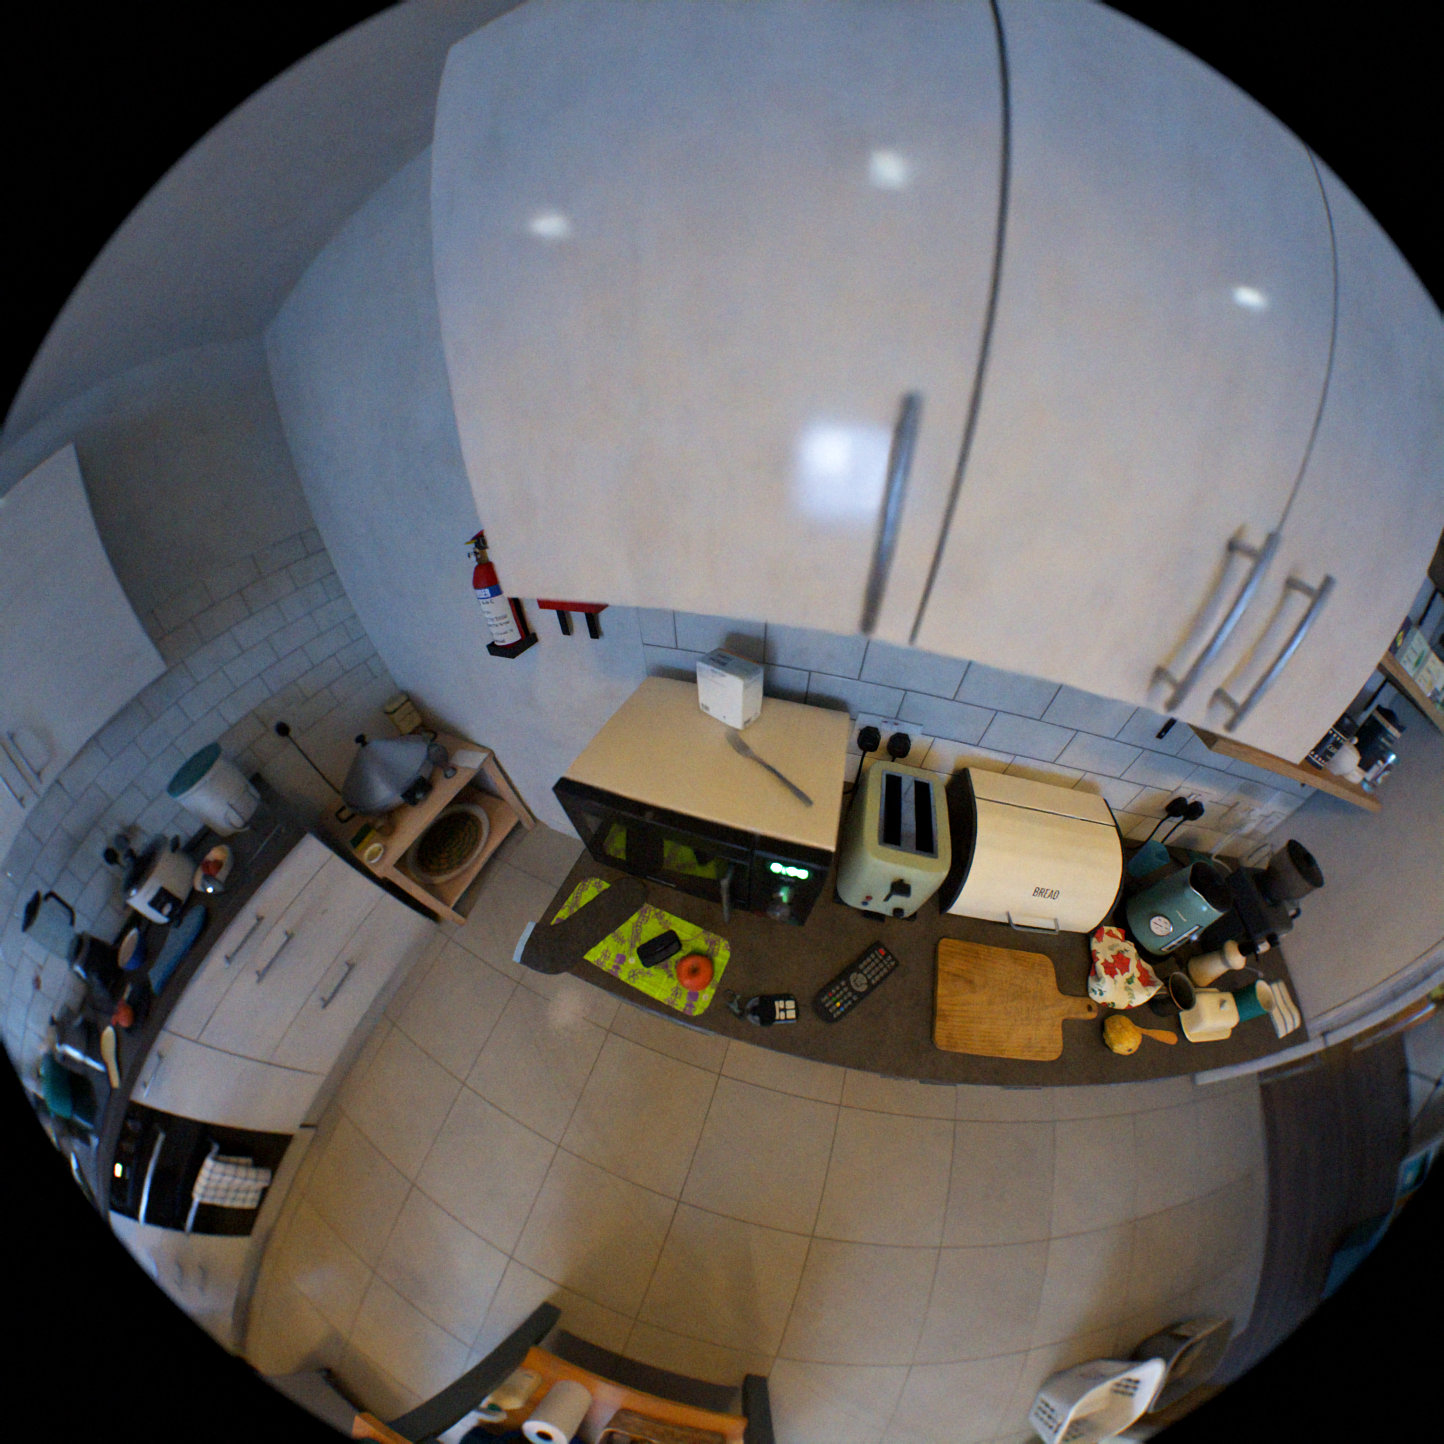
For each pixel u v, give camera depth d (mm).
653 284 160
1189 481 137
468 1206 515
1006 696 609
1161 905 465
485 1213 515
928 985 522
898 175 81
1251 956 406
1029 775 706
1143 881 626
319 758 1012
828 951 577
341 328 339
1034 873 545
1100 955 490
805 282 146
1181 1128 529
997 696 616
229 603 569
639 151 84
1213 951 405
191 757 482
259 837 582
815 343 173
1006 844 567
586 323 184
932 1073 414
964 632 279
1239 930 384
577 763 556
